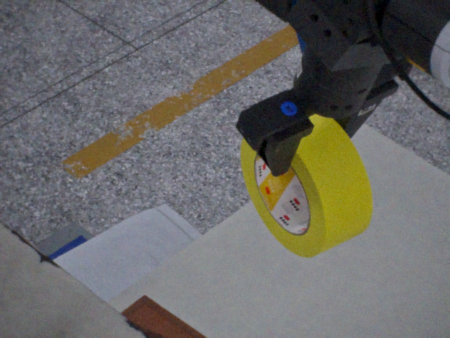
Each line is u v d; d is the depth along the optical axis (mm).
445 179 1310
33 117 2441
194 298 1171
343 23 821
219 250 1219
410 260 1220
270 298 1175
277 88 2541
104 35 2650
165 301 1167
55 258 2029
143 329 1139
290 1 910
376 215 1265
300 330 1148
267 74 2574
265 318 1157
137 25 2682
